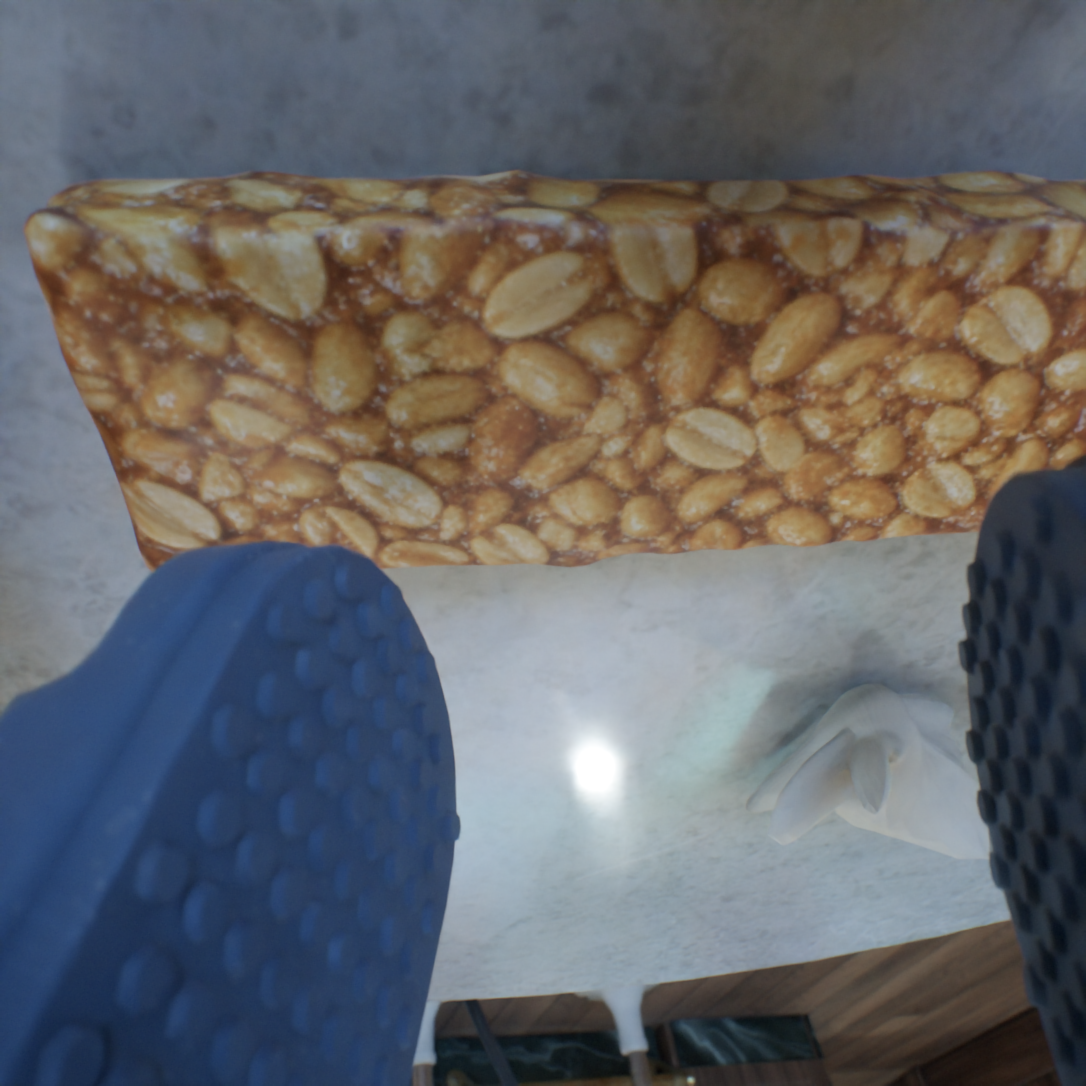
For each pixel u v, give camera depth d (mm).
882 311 84
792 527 104
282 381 80
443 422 86
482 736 151
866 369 89
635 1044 2203
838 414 92
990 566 58
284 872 50
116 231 70
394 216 73
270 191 75
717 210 78
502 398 85
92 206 71
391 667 66
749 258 78
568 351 82
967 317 86
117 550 109
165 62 73
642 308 80
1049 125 88
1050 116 88
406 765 69
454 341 79
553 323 80
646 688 148
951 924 254
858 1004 2859
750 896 218
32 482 101
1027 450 100
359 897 59
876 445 96
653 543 103
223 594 52
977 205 82
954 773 154
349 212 73
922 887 230
